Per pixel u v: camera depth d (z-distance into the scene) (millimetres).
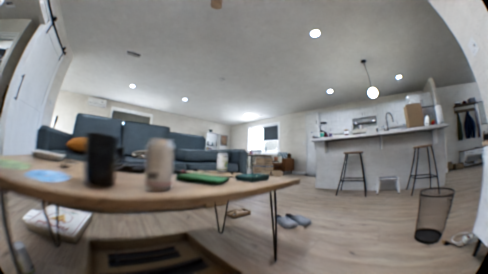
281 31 1926
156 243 592
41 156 221
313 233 819
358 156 2005
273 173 3506
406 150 1386
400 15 873
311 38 1963
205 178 470
